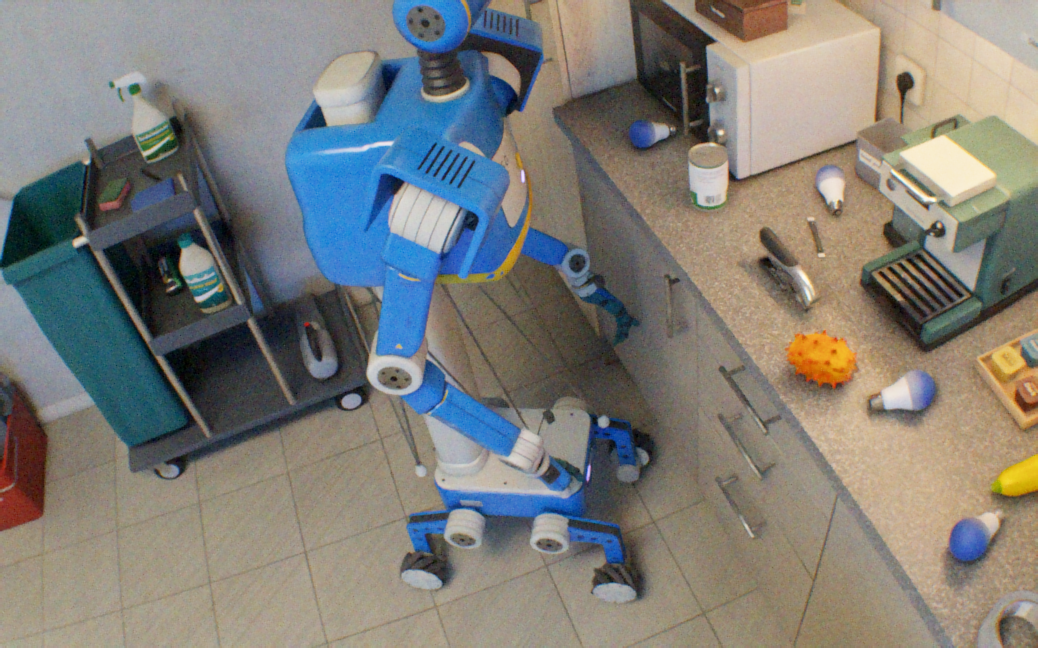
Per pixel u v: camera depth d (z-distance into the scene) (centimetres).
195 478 253.5
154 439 247.7
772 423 144.2
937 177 112.8
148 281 243.1
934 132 129.3
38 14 198.8
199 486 250.8
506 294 290.0
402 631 205.4
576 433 200.2
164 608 219.3
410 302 131.6
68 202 226.2
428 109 130.2
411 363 140.7
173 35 218.0
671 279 172.3
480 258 138.7
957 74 140.2
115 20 208.9
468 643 200.2
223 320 221.5
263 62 232.8
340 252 142.3
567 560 213.1
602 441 238.9
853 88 159.5
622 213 189.0
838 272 143.7
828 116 162.1
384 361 140.2
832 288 141.3
